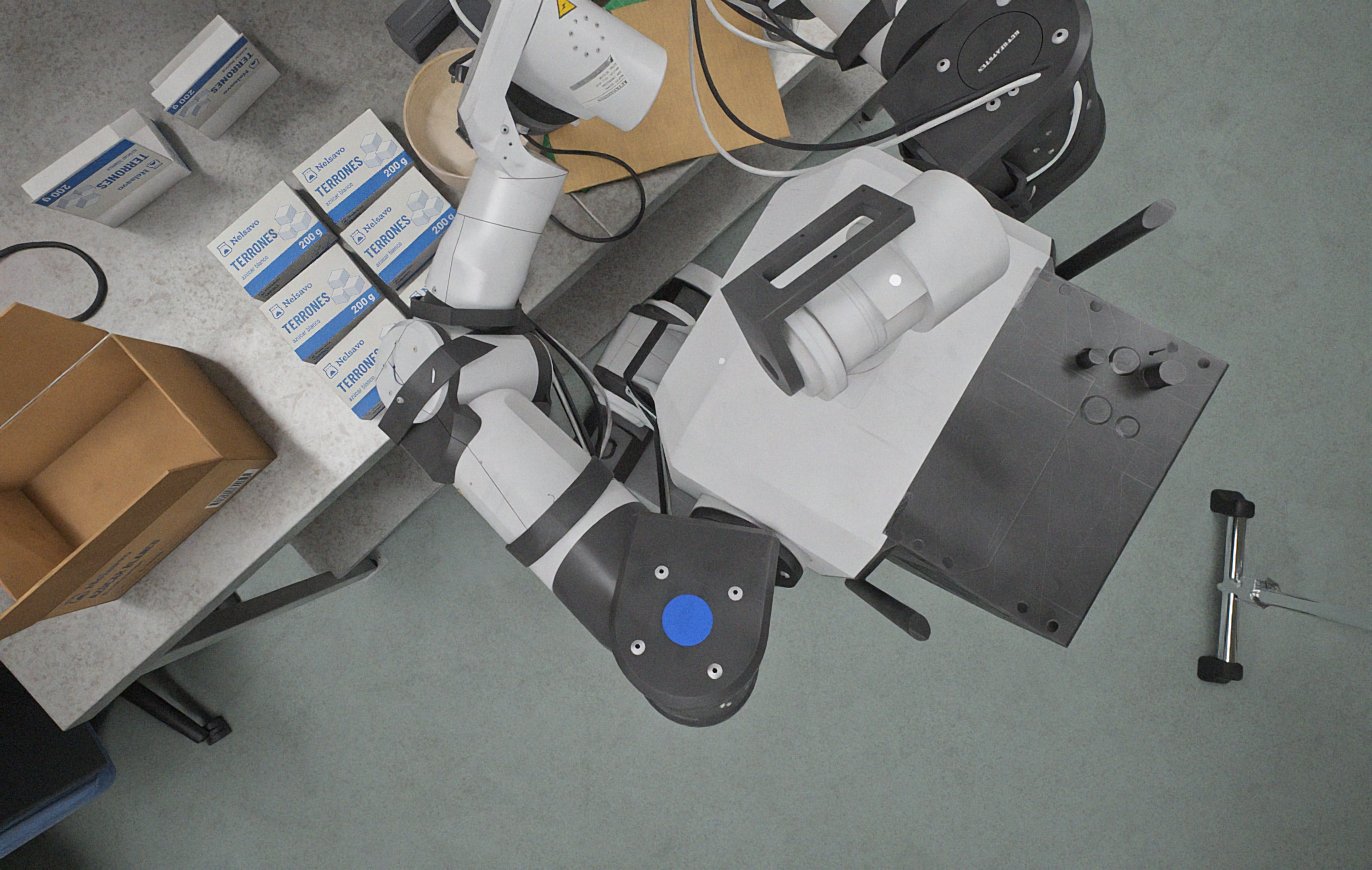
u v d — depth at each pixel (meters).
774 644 1.633
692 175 0.850
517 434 0.478
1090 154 0.484
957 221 0.296
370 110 0.792
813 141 1.464
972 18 0.416
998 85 0.399
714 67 0.817
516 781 1.619
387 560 1.639
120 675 0.794
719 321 0.441
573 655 1.632
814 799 1.616
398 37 0.517
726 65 0.817
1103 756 1.620
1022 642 1.632
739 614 0.384
